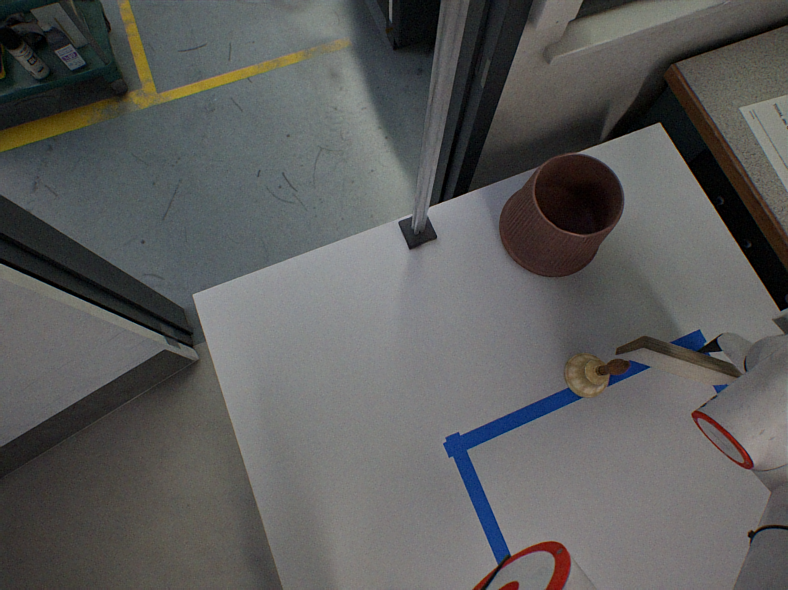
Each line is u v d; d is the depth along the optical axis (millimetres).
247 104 2100
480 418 895
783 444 537
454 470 869
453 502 855
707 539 846
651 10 957
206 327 932
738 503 864
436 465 871
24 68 1940
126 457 1696
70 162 2006
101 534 1627
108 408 1678
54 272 1058
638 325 950
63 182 1981
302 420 888
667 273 981
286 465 866
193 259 1901
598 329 946
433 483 863
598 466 876
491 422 893
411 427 888
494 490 862
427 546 835
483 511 851
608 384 917
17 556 1604
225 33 2200
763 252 1057
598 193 913
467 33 960
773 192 998
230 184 1993
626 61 1093
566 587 327
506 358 927
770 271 1057
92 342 1237
